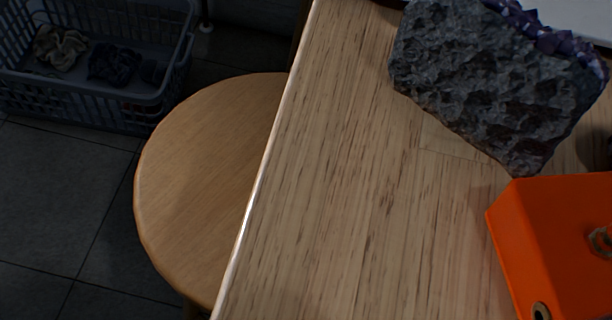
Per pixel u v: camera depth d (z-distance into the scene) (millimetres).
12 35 1481
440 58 272
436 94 293
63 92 1389
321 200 272
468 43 251
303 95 305
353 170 283
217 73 1478
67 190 1258
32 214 1220
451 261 261
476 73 262
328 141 291
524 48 237
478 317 248
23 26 1396
